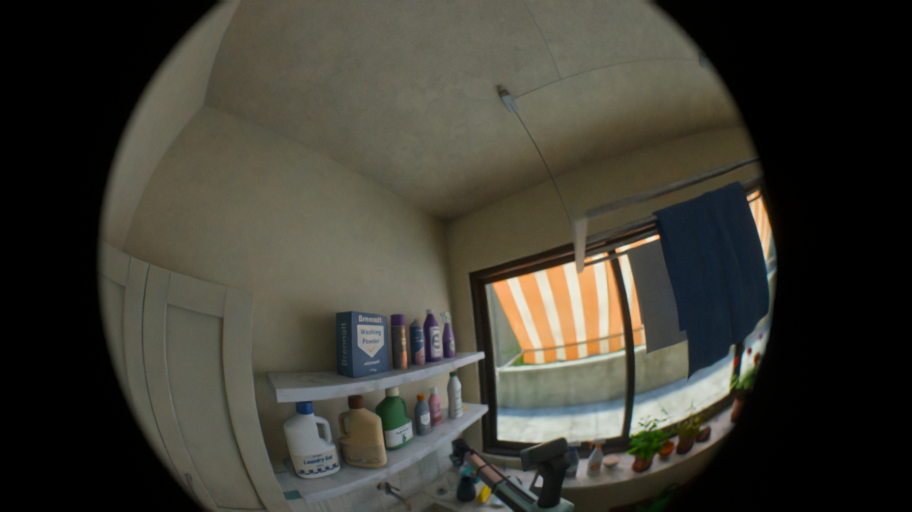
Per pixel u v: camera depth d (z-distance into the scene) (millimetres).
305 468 322
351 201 997
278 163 681
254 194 581
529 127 817
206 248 398
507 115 763
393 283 1096
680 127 431
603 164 955
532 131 839
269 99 489
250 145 559
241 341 281
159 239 221
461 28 383
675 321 311
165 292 146
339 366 630
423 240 1417
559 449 310
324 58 420
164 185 219
